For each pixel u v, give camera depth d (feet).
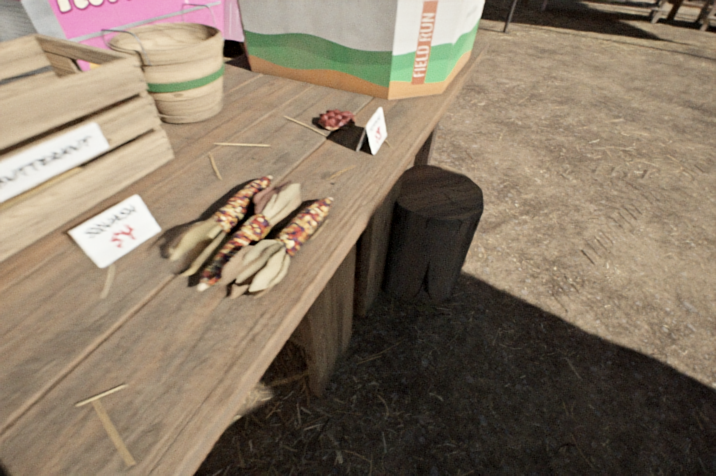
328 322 3.354
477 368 4.468
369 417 4.025
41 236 1.946
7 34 7.992
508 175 7.678
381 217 3.861
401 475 3.614
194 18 10.645
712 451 3.783
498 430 3.936
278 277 1.665
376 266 4.507
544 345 4.710
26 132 1.712
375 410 4.083
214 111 3.027
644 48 14.993
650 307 5.179
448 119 9.640
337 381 4.328
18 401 1.307
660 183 7.542
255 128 2.912
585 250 6.029
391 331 4.846
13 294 1.663
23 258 1.831
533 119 9.734
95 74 1.897
